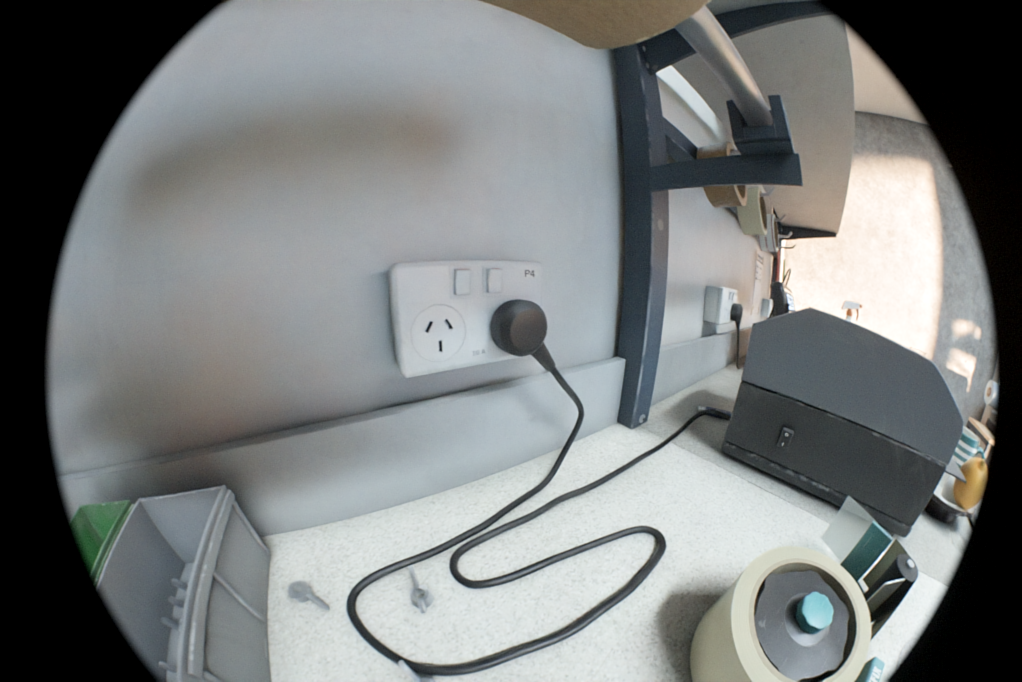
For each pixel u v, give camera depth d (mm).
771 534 152
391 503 210
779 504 180
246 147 87
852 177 544
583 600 138
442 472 231
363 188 152
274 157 105
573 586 149
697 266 427
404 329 166
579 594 143
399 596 134
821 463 163
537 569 159
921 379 66
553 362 219
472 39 133
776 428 208
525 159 209
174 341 96
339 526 181
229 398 134
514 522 199
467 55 140
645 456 278
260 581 101
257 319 137
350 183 145
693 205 377
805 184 370
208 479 113
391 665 88
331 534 171
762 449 223
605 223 280
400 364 172
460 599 139
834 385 151
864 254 661
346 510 188
